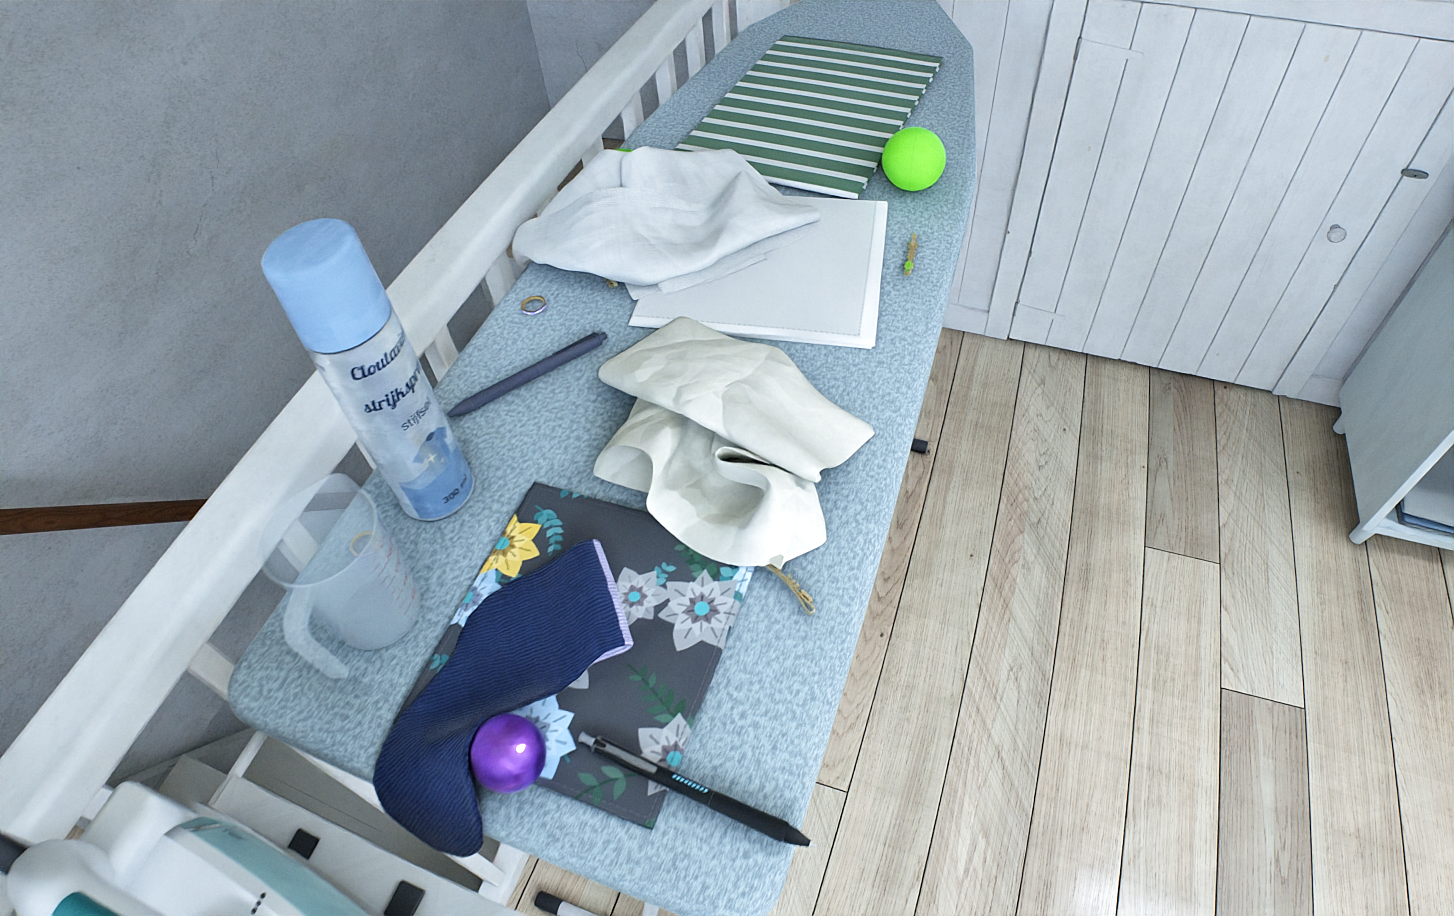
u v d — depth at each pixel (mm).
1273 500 1532
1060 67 1373
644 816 429
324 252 415
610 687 479
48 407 1310
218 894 362
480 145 2320
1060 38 1336
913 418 597
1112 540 1516
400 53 1920
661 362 612
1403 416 1324
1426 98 1170
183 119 1427
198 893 363
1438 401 1224
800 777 439
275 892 366
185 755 1613
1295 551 1455
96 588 1466
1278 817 1166
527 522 562
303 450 592
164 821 382
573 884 1222
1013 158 1552
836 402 610
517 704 452
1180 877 1132
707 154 786
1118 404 1727
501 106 2367
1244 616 1386
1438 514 1315
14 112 1149
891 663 1409
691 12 1055
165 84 1375
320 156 1768
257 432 1781
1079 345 1811
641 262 694
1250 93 1277
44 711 468
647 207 721
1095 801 1220
